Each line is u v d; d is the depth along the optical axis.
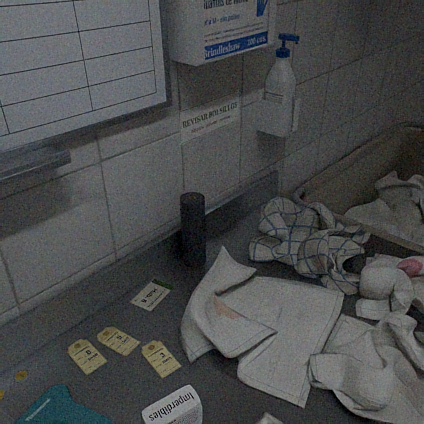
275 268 1.017
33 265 0.788
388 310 0.885
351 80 1.456
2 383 0.769
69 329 0.866
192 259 1.005
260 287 0.952
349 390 0.719
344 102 1.475
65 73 0.694
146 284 0.972
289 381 0.757
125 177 0.872
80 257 0.860
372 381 0.697
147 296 0.939
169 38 0.827
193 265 1.014
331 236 1.024
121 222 0.907
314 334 0.843
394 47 1.611
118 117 0.790
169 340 0.839
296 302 0.915
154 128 0.884
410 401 0.716
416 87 1.928
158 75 0.830
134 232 0.945
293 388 0.746
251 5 0.869
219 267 0.941
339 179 1.536
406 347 0.759
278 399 0.736
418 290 0.946
